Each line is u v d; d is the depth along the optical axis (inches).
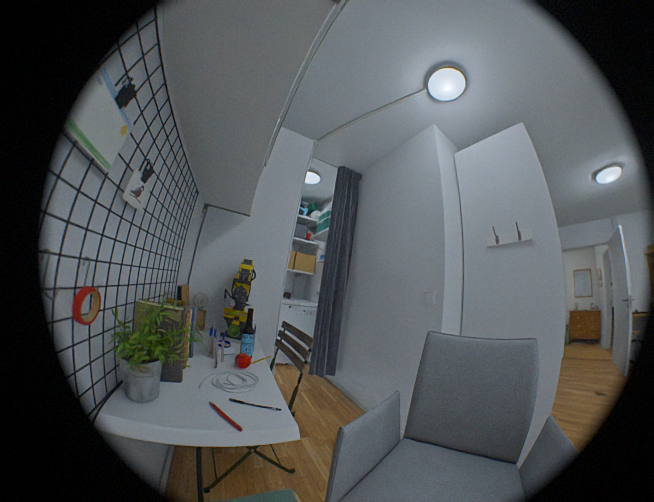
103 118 4.78
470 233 48.51
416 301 48.23
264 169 50.21
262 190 49.33
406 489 10.41
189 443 8.00
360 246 77.51
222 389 16.26
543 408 20.78
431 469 12.88
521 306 32.73
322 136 68.84
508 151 40.35
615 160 32.50
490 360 19.66
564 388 43.10
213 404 12.86
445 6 20.12
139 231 12.92
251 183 29.02
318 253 114.85
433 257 46.89
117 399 7.23
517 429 12.64
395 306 54.16
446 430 17.81
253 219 47.18
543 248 30.84
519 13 14.91
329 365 66.43
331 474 10.85
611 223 62.85
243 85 11.96
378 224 70.42
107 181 7.54
